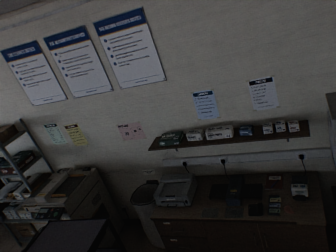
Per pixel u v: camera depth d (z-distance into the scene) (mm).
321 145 2575
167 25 2446
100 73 2888
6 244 4520
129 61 2719
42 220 3058
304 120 2497
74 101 3191
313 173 2688
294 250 2469
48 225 2779
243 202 2632
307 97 2398
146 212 3207
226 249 2731
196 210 2724
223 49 2404
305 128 2390
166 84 2733
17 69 3190
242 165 2942
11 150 3969
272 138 2414
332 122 2013
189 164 3104
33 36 2918
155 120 2988
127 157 3386
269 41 2267
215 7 2261
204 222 2639
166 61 2613
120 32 2599
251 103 2570
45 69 3074
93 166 3645
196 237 2792
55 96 3225
